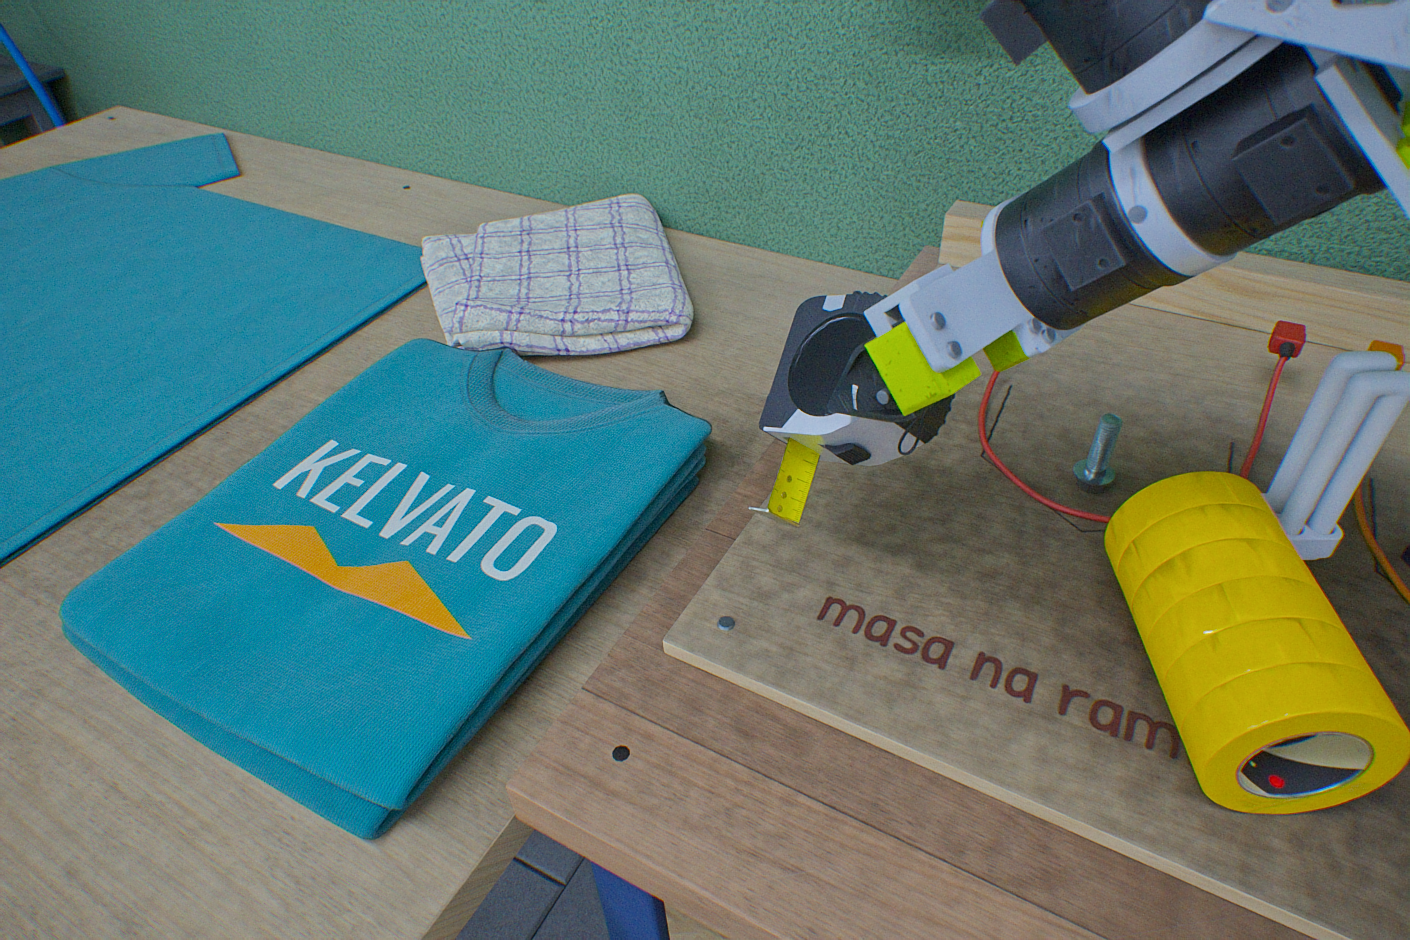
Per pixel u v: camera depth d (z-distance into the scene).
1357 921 0.354
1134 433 0.583
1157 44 0.255
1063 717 0.428
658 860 0.395
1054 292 0.322
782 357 0.445
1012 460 0.568
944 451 0.577
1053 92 0.688
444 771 0.477
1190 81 0.259
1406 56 0.222
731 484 0.638
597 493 0.587
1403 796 0.392
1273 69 0.254
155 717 0.509
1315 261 0.668
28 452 0.690
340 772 0.439
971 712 0.431
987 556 0.507
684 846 0.400
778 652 0.462
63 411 0.729
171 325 0.825
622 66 0.861
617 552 0.557
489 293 0.790
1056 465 0.562
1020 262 0.325
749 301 0.826
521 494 0.586
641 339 0.762
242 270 0.900
